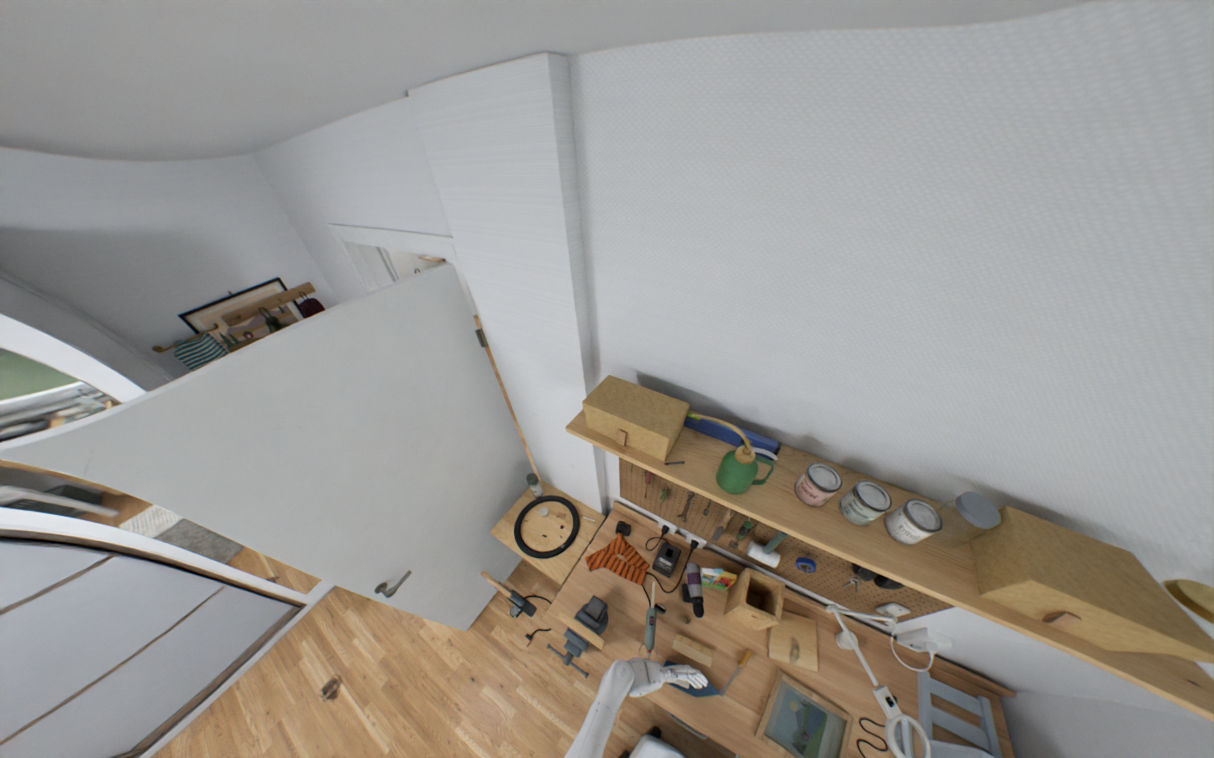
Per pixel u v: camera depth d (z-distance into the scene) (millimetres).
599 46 403
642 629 1141
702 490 653
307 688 1486
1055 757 730
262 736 1307
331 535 877
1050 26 227
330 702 1452
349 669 1583
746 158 432
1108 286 299
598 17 301
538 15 288
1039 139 266
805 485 607
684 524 1258
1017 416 438
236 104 457
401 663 1635
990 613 443
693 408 836
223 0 204
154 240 1103
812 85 341
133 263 1076
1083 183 267
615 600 1220
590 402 721
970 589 476
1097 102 237
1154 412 337
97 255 1002
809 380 610
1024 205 302
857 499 560
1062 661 686
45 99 422
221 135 703
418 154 746
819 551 909
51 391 761
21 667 905
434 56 388
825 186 405
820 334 542
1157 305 287
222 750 1259
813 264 478
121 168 985
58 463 396
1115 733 663
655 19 307
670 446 706
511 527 1535
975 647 842
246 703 1398
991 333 398
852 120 344
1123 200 260
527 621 1846
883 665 1006
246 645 1481
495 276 820
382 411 913
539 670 1652
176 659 1211
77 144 718
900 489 641
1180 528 394
